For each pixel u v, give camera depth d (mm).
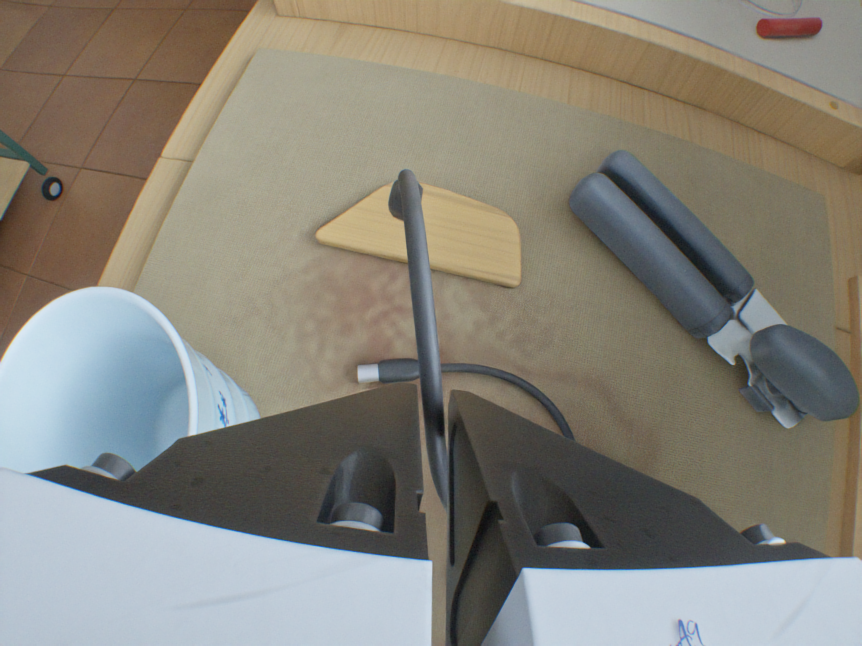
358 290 242
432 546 207
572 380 231
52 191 1195
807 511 210
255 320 236
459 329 237
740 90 272
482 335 236
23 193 1246
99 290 133
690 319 224
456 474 82
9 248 1187
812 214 266
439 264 239
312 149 267
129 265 258
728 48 264
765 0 286
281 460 53
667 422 225
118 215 1220
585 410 226
